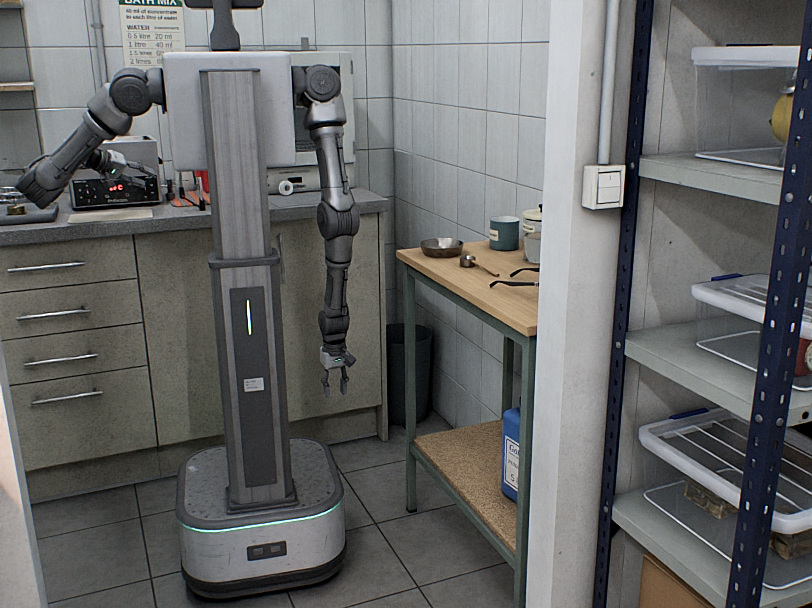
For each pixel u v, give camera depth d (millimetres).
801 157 1086
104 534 2396
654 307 1573
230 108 1759
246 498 2032
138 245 2407
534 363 1688
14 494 1181
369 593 2128
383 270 2753
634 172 1414
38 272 2317
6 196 2507
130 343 2480
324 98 1967
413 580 2181
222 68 1798
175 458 2713
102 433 2524
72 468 2583
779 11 1491
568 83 1392
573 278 1475
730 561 1438
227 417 1968
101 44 2715
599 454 1625
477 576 2193
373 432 2995
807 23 1051
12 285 2300
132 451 2647
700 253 1581
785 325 1152
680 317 1608
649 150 1462
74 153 1907
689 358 1410
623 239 1467
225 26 1864
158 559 2277
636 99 1387
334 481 2176
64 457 2498
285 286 2628
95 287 2392
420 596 2115
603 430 1610
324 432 2913
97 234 2314
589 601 1734
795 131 1090
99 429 2517
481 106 2520
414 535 2380
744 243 1620
